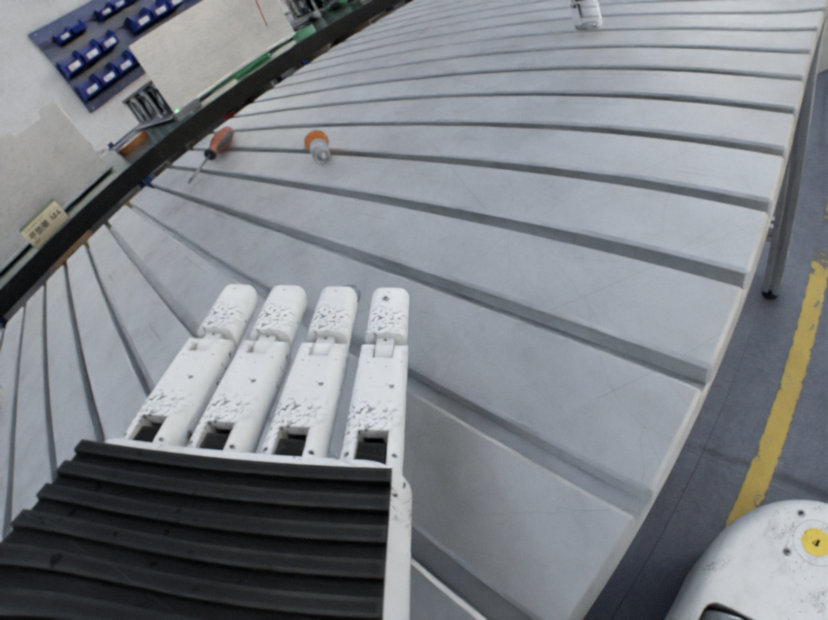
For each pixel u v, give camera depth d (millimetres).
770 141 194
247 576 63
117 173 874
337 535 71
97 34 2495
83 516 67
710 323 146
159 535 67
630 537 120
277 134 515
